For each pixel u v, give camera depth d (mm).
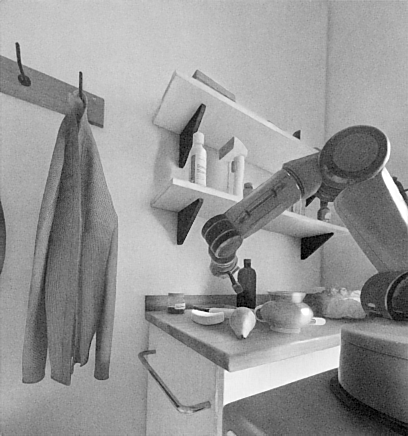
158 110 694
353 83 1166
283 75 1100
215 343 378
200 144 699
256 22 999
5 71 538
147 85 742
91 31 652
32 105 582
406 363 175
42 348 539
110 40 680
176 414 513
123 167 705
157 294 772
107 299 557
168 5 777
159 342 633
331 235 1052
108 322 558
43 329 537
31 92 565
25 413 584
